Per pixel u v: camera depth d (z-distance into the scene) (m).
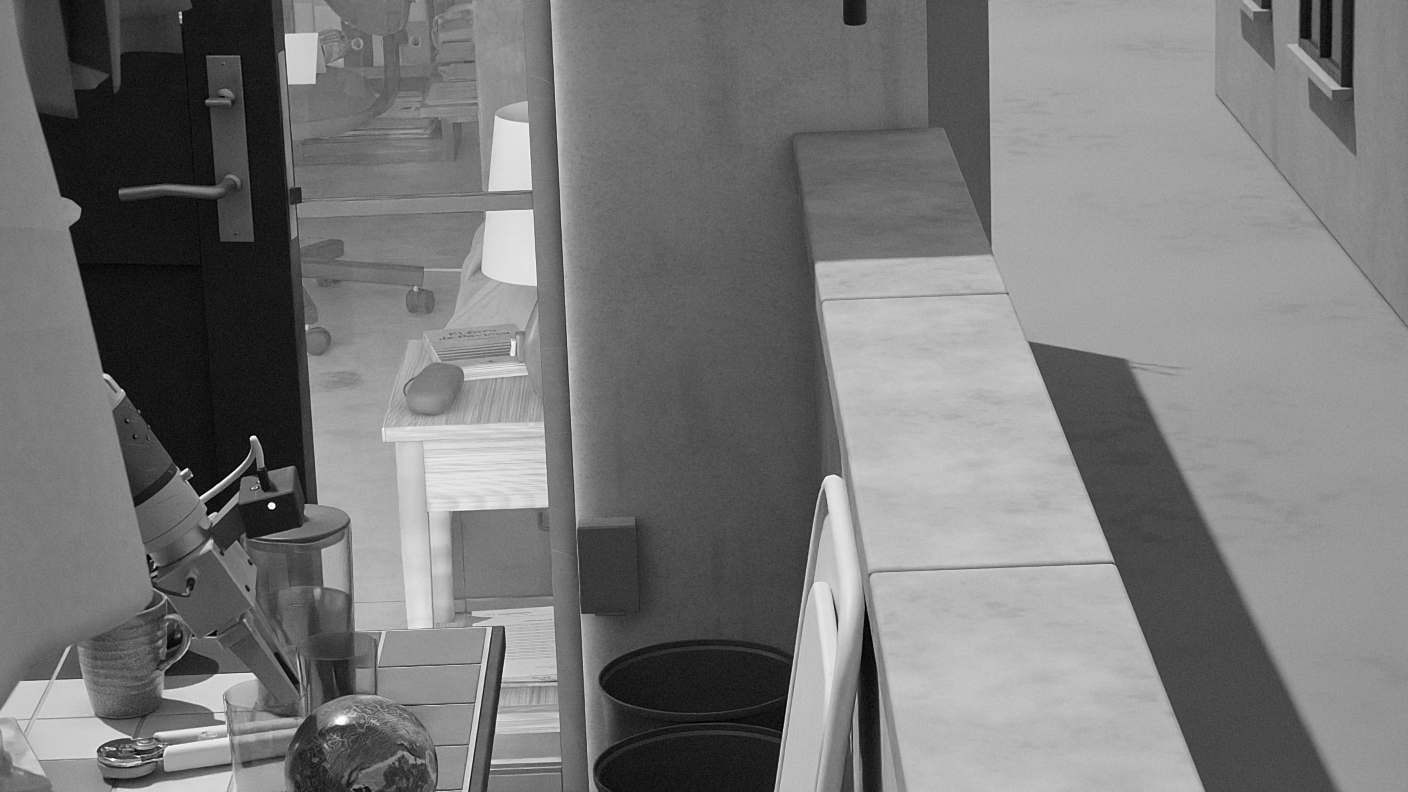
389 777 2.721
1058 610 2.466
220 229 3.919
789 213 4.192
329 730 2.732
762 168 4.176
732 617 4.340
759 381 4.252
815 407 4.252
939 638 2.419
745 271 4.212
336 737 2.726
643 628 4.343
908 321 3.270
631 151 4.169
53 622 1.248
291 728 3.014
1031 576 2.540
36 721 3.097
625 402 4.259
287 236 3.910
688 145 4.167
